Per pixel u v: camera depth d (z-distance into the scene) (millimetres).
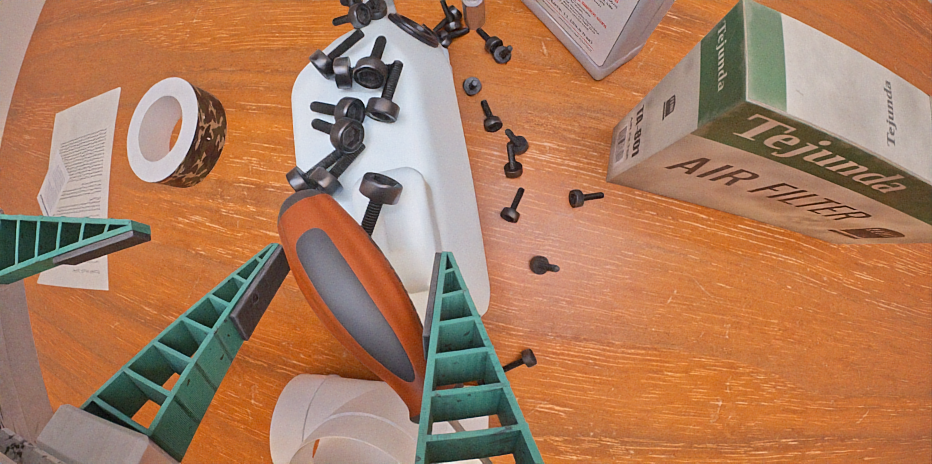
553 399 312
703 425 298
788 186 186
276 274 100
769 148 147
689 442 299
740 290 300
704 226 305
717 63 139
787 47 113
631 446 304
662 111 203
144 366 65
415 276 149
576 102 318
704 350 301
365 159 178
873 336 279
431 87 198
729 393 297
